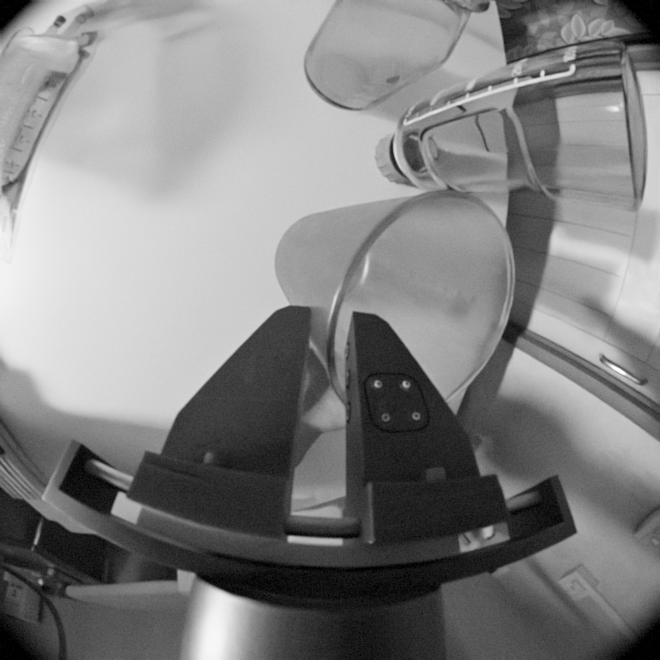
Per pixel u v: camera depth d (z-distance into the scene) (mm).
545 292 499
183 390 236
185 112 134
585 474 326
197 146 152
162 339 208
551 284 479
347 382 93
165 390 229
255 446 55
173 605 295
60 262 139
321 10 115
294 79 149
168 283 191
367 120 186
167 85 116
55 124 86
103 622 249
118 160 130
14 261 113
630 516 188
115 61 84
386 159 190
